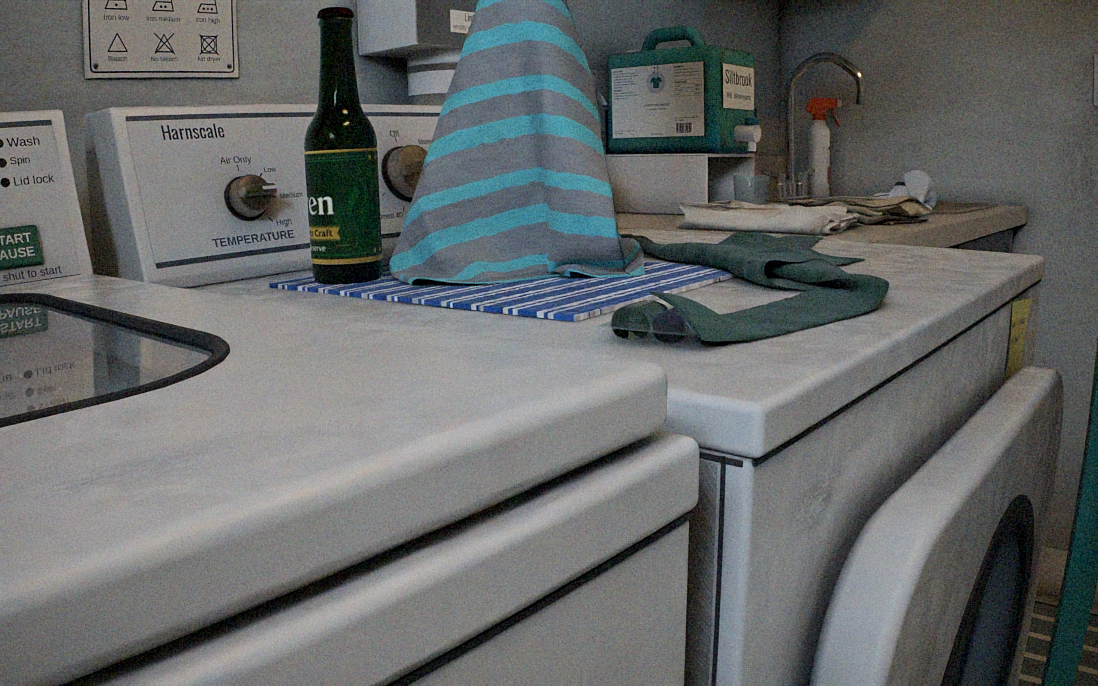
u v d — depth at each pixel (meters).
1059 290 1.775
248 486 0.192
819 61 1.775
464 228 0.714
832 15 1.991
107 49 0.879
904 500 0.475
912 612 0.426
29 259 0.632
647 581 0.306
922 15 1.850
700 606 0.388
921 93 1.893
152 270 0.716
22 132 0.644
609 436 0.279
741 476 0.361
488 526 0.241
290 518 0.189
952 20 1.808
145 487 0.190
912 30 1.874
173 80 0.953
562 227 0.682
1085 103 1.659
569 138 0.669
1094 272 1.717
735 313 0.539
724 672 0.385
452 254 0.701
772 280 0.675
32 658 0.144
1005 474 0.582
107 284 0.562
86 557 0.155
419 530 0.221
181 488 0.190
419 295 0.631
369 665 0.204
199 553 0.172
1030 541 0.720
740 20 1.929
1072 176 1.710
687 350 0.452
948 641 0.515
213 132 0.781
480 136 0.696
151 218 0.722
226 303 0.457
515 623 0.251
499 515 0.249
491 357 0.314
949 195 1.900
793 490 0.396
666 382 0.303
